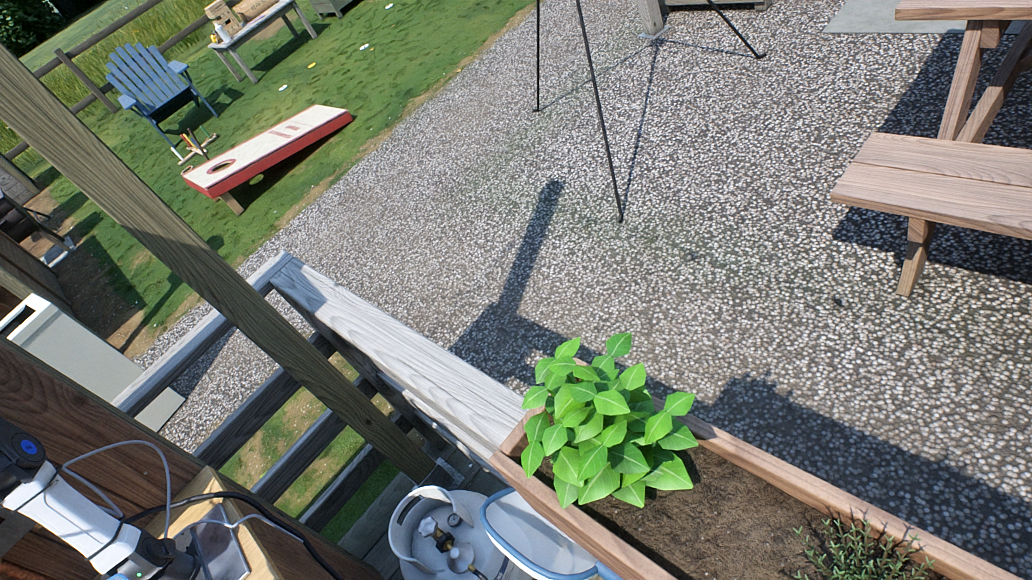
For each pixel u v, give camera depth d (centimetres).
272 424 259.3
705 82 306.0
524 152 329.0
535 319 239.2
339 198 380.4
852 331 182.2
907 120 232.4
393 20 606.5
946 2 151.0
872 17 286.5
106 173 108.7
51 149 102.1
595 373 54.9
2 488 84.7
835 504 52.4
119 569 94.1
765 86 283.7
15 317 257.2
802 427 168.6
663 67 332.5
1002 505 137.6
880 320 180.9
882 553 50.7
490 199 310.6
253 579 101.3
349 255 328.5
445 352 107.2
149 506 120.4
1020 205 138.7
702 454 62.7
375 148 410.0
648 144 289.0
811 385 175.9
